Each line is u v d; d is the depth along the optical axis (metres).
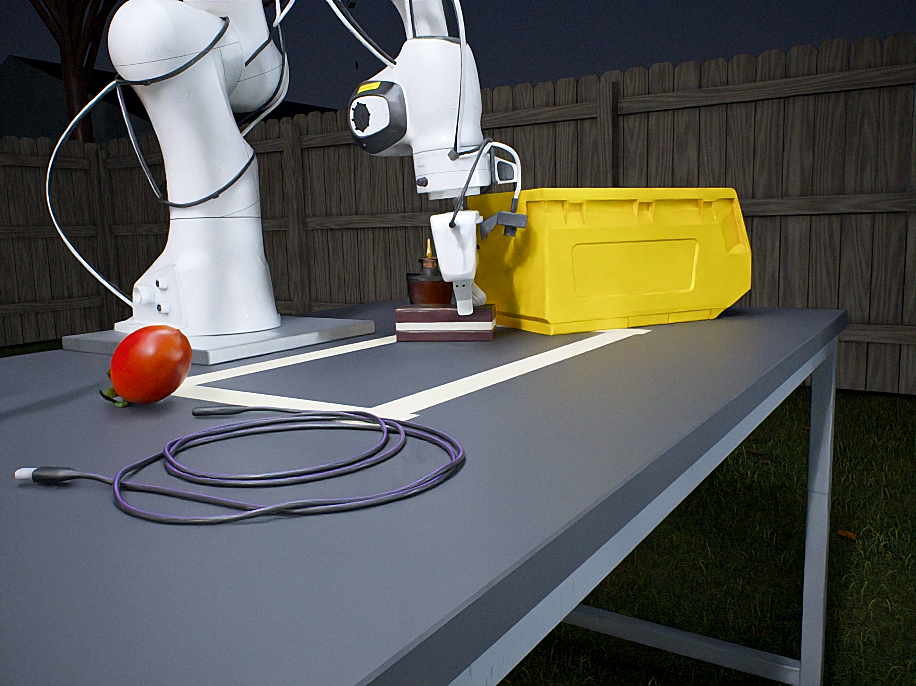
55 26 9.235
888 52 3.759
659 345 0.877
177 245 0.950
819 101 3.949
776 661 1.267
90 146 7.159
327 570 0.319
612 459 0.458
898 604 1.885
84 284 7.187
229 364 0.829
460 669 0.287
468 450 0.485
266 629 0.273
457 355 0.847
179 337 0.611
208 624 0.277
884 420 3.586
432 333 0.950
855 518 2.400
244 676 0.244
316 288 5.994
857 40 3.822
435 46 0.875
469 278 0.865
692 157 4.329
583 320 0.996
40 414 0.617
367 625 0.273
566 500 0.392
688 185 4.362
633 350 0.847
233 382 0.728
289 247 6.092
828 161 3.963
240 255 0.953
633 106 4.428
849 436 3.341
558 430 0.526
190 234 0.937
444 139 0.890
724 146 4.228
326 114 5.707
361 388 0.684
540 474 0.434
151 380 0.602
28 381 0.762
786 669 1.253
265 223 6.140
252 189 0.965
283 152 5.990
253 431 0.535
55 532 0.368
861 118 3.858
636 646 1.731
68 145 6.985
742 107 4.152
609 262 1.005
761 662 1.273
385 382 0.708
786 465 2.932
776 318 1.087
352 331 1.009
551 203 0.963
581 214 0.983
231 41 0.922
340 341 0.979
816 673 1.228
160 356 0.598
